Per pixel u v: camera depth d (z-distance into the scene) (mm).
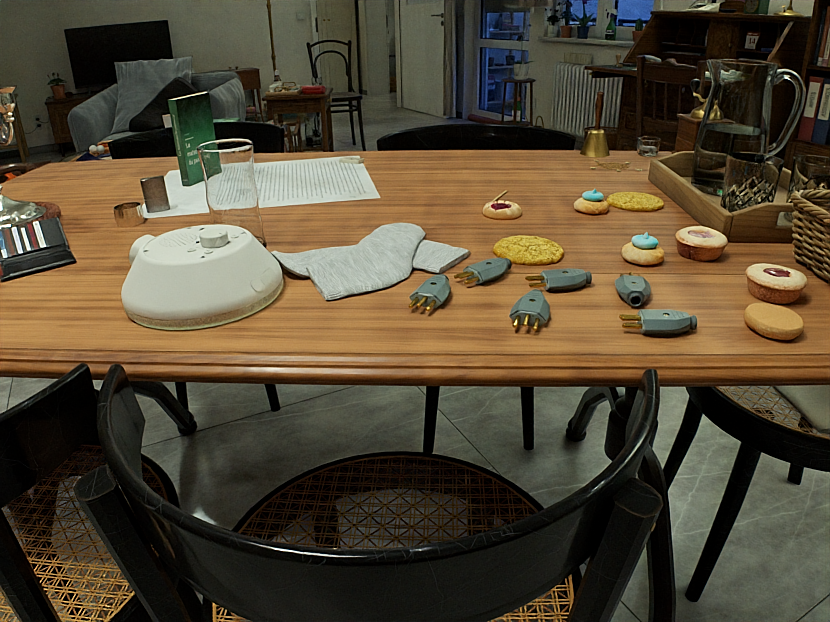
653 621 900
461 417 1684
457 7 5894
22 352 553
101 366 543
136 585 441
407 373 527
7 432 448
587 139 1251
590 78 4356
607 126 4323
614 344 546
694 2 3477
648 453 1009
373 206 945
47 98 5383
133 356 546
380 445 1582
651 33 3565
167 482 816
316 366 534
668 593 895
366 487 873
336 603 346
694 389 1045
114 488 400
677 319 551
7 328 598
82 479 409
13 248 777
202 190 1065
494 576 353
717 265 710
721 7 3239
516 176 1100
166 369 539
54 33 5186
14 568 460
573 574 670
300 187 1060
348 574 328
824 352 523
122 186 1119
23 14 4996
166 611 465
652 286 658
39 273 733
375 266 695
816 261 668
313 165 1212
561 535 364
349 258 705
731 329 566
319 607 351
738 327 570
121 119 3721
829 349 527
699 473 1447
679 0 3647
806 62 2735
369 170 1163
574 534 375
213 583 374
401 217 892
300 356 540
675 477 1439
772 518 1299
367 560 324
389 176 1115
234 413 1717
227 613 663
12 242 781
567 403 1731
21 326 601
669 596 893
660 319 553
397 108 7122
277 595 351
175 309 577
